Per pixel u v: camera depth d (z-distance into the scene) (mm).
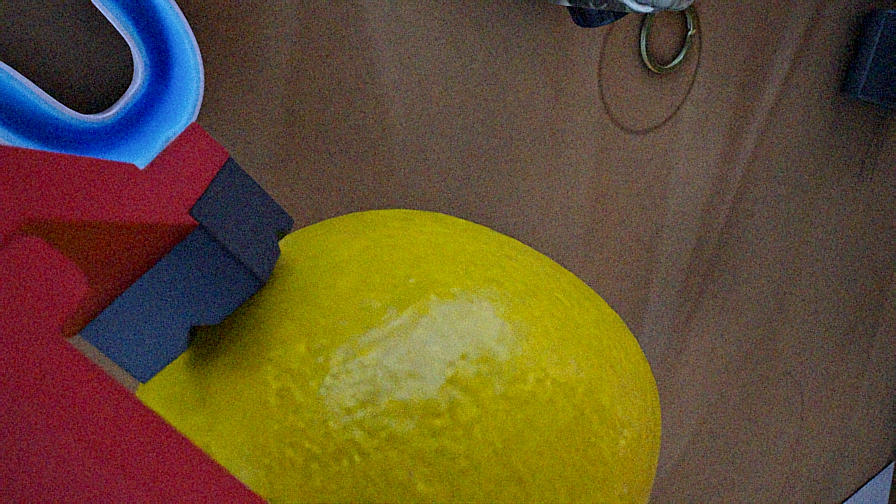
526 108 338
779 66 431
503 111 332
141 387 92
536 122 344
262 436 77
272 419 77
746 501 565
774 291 499
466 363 80
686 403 481
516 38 324
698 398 487
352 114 292
